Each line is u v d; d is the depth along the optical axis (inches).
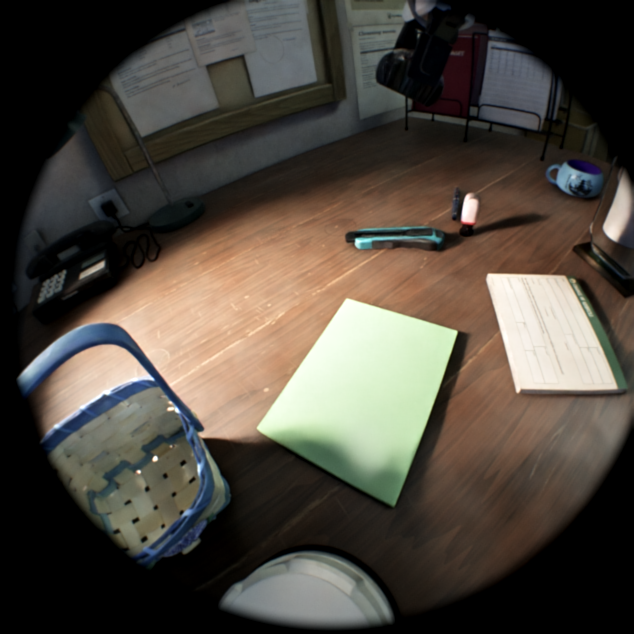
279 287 19.89
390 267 19.69
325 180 31.84
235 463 12.01
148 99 26.02
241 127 33.06
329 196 28.79
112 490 10.86
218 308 19.27
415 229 20.83
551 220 21.07
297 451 11.69
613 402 11.01
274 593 6.74
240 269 22.09
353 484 10.51
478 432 11.48
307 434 12.14
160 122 27.99
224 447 12.58
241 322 18.02
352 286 18.89
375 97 43.41
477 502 9.69
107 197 28.84
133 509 10.66
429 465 10.92
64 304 21.56
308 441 11.92
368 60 39.06
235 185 35.10
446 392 12.95
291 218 26.67
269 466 11.77
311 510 10.39
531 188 24.97
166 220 28.73
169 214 29.29
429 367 13.53
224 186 35.52
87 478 10.05
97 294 22.98
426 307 16.70
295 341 16.33
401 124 44.60
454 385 13.13
